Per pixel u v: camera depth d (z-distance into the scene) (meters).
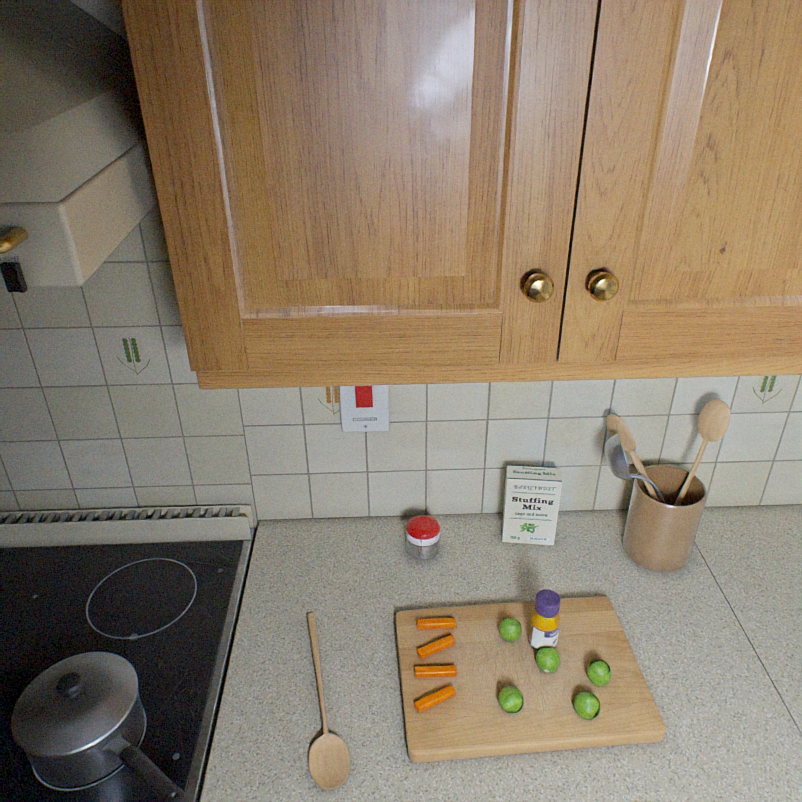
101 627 1.171
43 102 0.653
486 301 0.837
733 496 1.406
